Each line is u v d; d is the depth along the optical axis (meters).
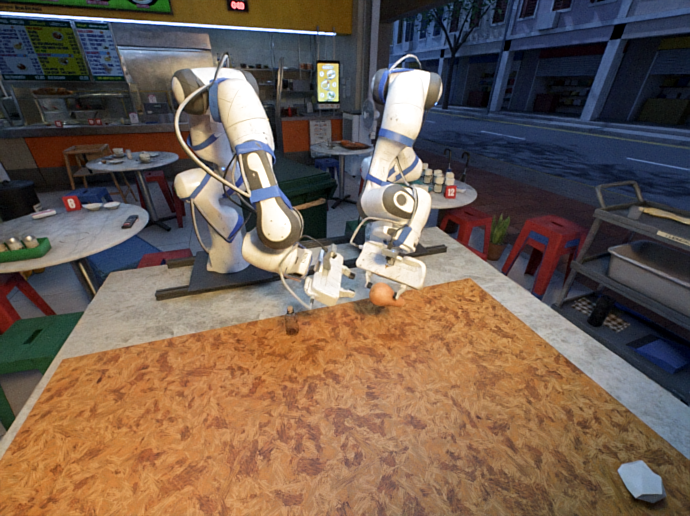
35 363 1.196
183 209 3.562
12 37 3.822
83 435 0.645
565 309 1.969
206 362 0.816
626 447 0.633
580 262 1.780
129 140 4.679
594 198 4.299
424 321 0.964
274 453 0.617
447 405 0.713
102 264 2.054
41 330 1.431
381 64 8.080
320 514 0.531
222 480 0.575
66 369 0.792
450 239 1.475
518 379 0.777
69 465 0.595
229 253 1.109
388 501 0.548
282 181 1.966
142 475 0.581
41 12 3.767
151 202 3.216
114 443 0.631
